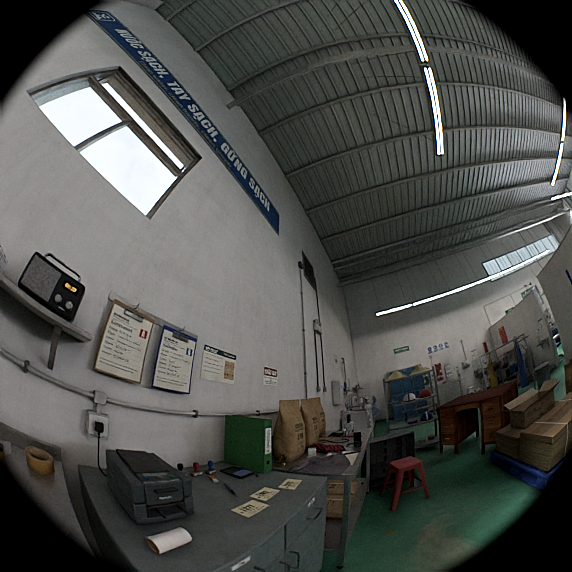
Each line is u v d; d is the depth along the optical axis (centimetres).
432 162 351.2
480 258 550.3
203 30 114.0
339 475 58.5
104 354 48.9
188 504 23.7
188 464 60.1
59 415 22.1
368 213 528.4
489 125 182.4
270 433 81.6
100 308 55.0
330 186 462.2
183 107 123.8
